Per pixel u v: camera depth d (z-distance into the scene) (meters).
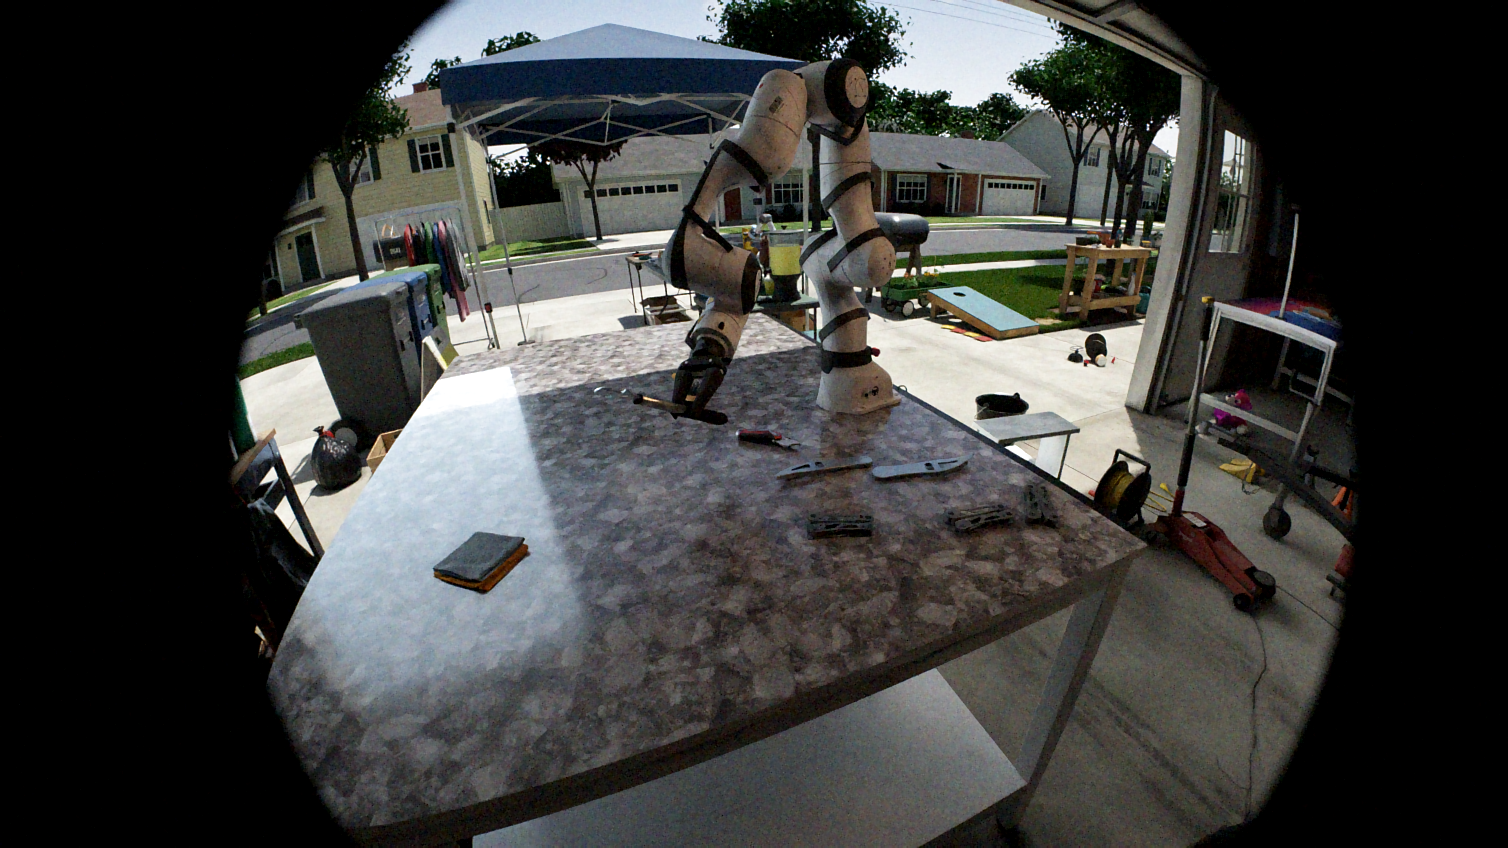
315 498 2.655
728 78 3.151
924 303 6.439
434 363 2.945
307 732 0.470
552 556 0.765
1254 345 4.045
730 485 0.937
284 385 4.914
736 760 1.115
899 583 0.693
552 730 0.505
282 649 0.575
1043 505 0.823
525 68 2.641
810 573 0.716
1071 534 0.774
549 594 0.690
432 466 1.044
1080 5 1.769
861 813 1.003
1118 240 5.372
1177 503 2.066
